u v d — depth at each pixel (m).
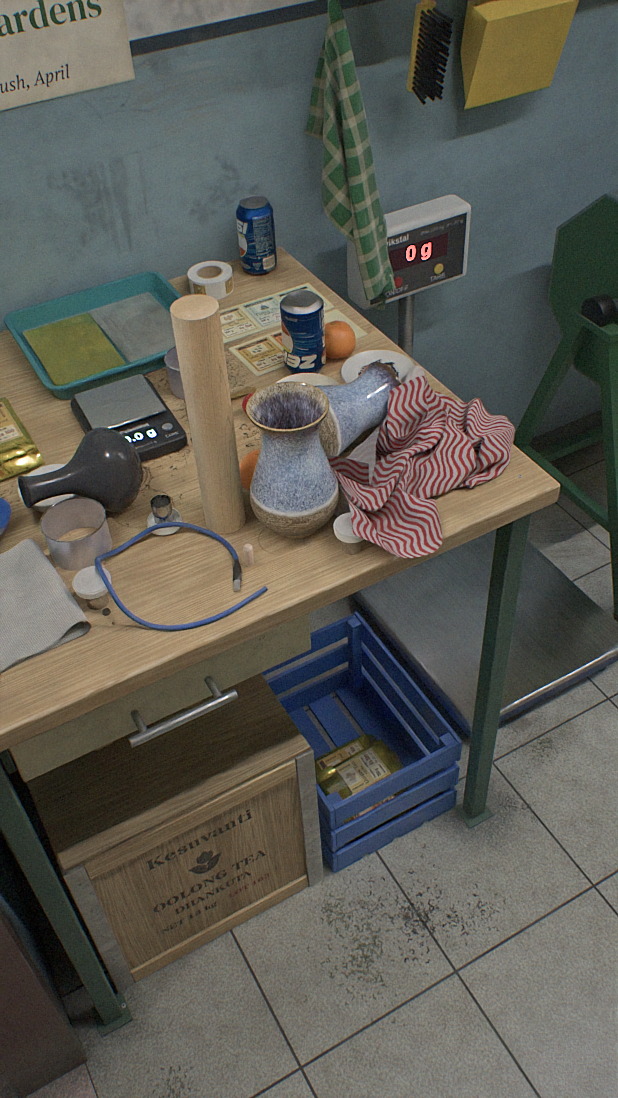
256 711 1.510
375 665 1.928
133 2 1.374
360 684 2.039
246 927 1.701
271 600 1.119
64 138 1.440
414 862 1.773
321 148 1.663
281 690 1.947
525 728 1.970
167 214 1.596
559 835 1.797
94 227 1.547
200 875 1.539
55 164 1.457
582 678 2.009
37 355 1.500
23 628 1.098
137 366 1.437
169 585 1.144
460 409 1.360
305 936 1.684
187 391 1.060
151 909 1.528
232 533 1.203
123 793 1.416
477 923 1.686
